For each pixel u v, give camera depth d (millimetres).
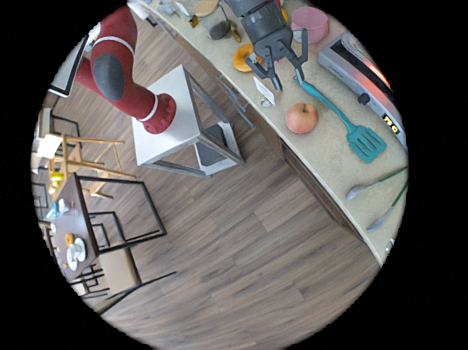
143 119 688
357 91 375
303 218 1177
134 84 545
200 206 1521
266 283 1209
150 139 781
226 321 1279
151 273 1647
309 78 454
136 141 819
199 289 1416
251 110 860
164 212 1674
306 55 288
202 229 1483
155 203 1736
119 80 463
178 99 744
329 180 404
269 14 241
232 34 581
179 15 705
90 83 464
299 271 1133
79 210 1059
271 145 1210
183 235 1552
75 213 1065
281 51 295
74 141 1519
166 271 1577
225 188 1448
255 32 268
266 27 255
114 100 512
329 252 1074
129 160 1989
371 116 378
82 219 1031
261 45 303
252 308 1218
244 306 1244
